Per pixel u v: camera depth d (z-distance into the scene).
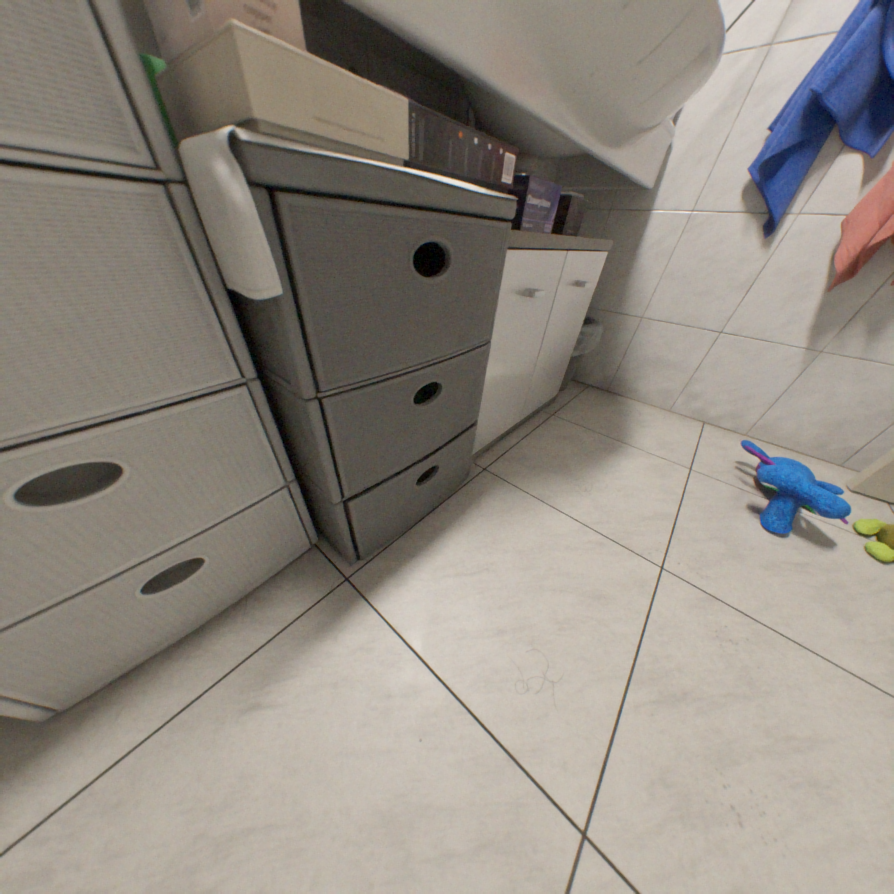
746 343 0.978
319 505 0.517
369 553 0.576
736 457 0.967
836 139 0.720
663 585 0.584
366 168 0.257
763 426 1.044
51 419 0.251
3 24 0.170
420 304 0.375
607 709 0.423
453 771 0.365
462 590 0.549
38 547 0.280
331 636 0.475
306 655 0.452
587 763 0.378
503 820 0.337
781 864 0.325
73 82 0.194
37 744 0.360
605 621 0.521
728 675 0.467
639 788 0.363
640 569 0.609
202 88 0.220
